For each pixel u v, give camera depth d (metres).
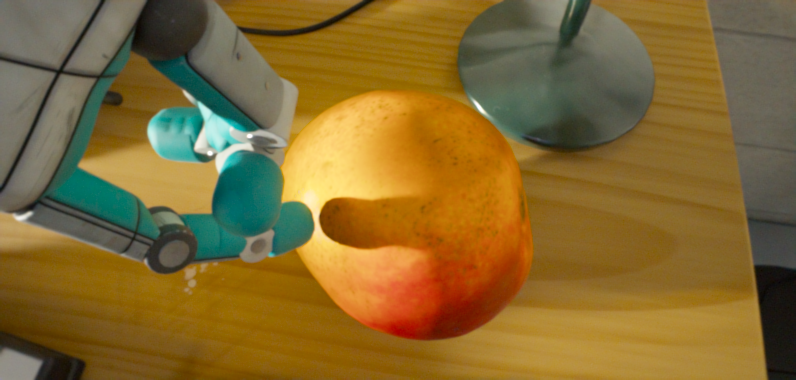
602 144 0.309
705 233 0.287
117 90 0.364
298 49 0.370
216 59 0.095
